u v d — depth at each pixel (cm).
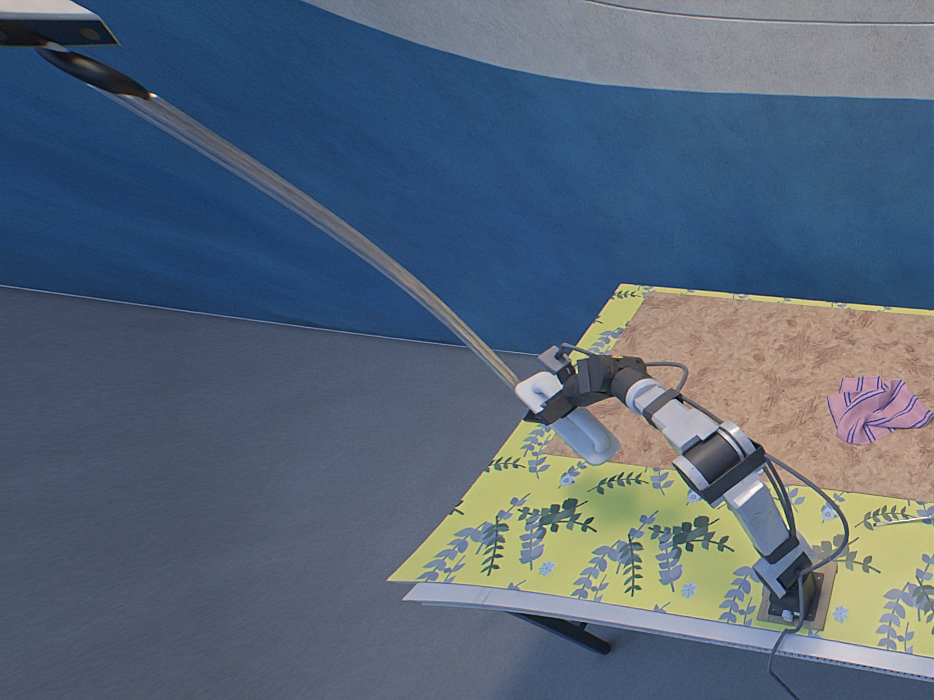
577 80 144.3
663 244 183.7
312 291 243.0
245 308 261.4
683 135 150.2
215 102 181.0
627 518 110.2
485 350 111.0
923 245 165.2
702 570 102.5
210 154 83.4
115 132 199.1
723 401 128.6
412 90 159.3
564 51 139.7
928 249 166.0
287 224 213.4
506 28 139.9
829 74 130.7
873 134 140.5
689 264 189.0
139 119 193.0
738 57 131.5
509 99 153.1
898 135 139.5
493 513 112.4
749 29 126.4
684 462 65.9
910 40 122.0
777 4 121.6
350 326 259.7
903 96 131.7
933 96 130.5
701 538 106.7
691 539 106.6
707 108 142.8
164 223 226.7
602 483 115.8
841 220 163.2
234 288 250.8
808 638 94.2
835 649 92.8
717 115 143.9
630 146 156.0
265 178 84.8
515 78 148.2
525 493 115.1
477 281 217.2
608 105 147.6
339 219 89.5
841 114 137.8
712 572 102.2
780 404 127.2
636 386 74.1
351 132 175.4
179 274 249.4
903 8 117.8
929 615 95.4
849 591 98.7
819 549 104.0
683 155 155.2
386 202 193.7
